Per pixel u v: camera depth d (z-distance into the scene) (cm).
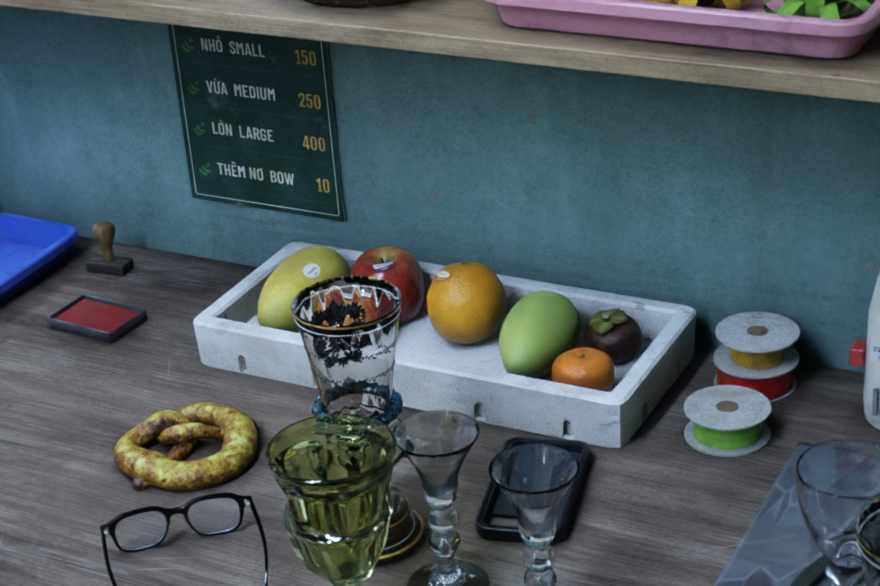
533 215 206.1
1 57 232.1
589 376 188.4
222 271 226.9
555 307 196.2
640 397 187.0
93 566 173.9
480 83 201.6
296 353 199.1
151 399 200.6
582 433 186.3
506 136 203.1
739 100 188.4
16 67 231.6
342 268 209.9
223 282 224.2
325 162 215.6
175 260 230.5
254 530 177.3
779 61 160.4
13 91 233.7
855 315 193.2
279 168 219.1
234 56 214.8
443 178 209.4
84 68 226.6
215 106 219.4
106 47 223.5
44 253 226.7
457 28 173.5
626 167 197.9
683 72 162.6
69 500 184.1
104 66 225.0
